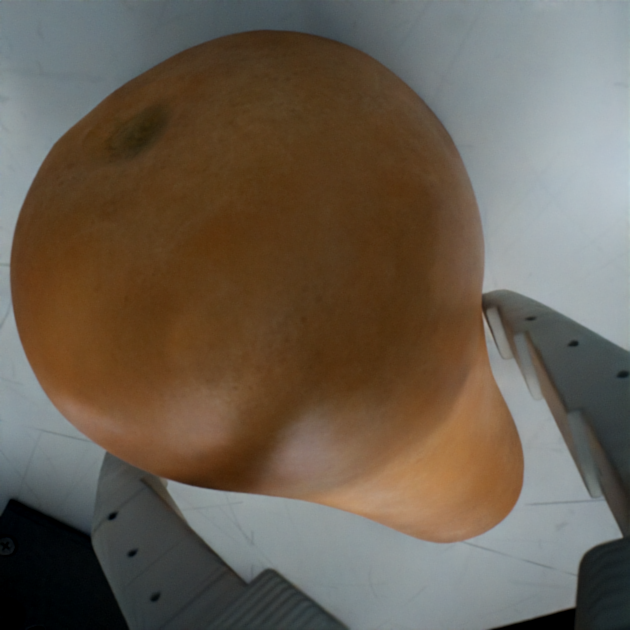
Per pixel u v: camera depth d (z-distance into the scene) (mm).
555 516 174
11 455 202
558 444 163
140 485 115
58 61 142
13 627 182
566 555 180
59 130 149
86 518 209
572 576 184
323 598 207
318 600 208
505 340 126
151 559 100
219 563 94
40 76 144
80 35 138
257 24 131
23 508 208
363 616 207
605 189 133
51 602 191
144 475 117
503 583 190
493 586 191
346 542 193
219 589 90
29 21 139
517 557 184
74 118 147
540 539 179
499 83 128
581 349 104
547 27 121
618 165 130
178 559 98
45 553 200
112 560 103
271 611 71
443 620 202
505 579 189
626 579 59
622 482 81
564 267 142
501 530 180
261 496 190
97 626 191
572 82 125
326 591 205
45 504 210
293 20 129
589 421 92
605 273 141
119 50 138
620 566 61
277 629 68
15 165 155
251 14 130
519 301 121
